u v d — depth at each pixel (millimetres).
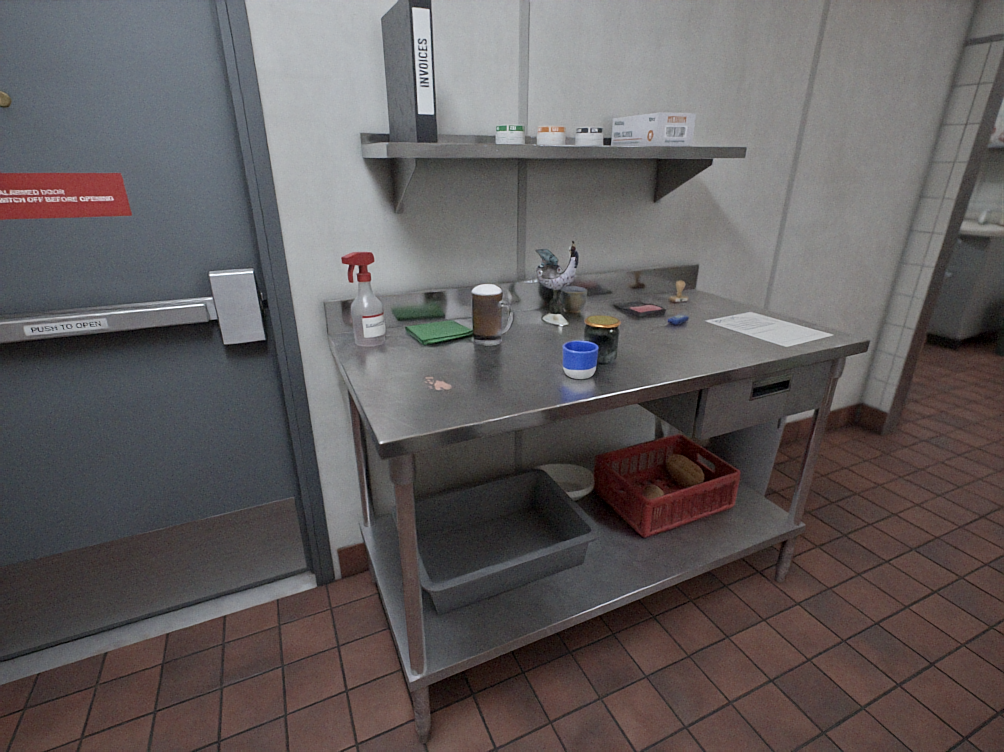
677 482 1925
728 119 1887
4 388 1326
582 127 1513
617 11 1582
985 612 1732
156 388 1469
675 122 1469
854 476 2462
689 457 1985
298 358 1524
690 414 1363
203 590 1732
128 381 1434
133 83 1231
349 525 1798
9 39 1125
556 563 1510
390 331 1549
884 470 2510
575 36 1554
